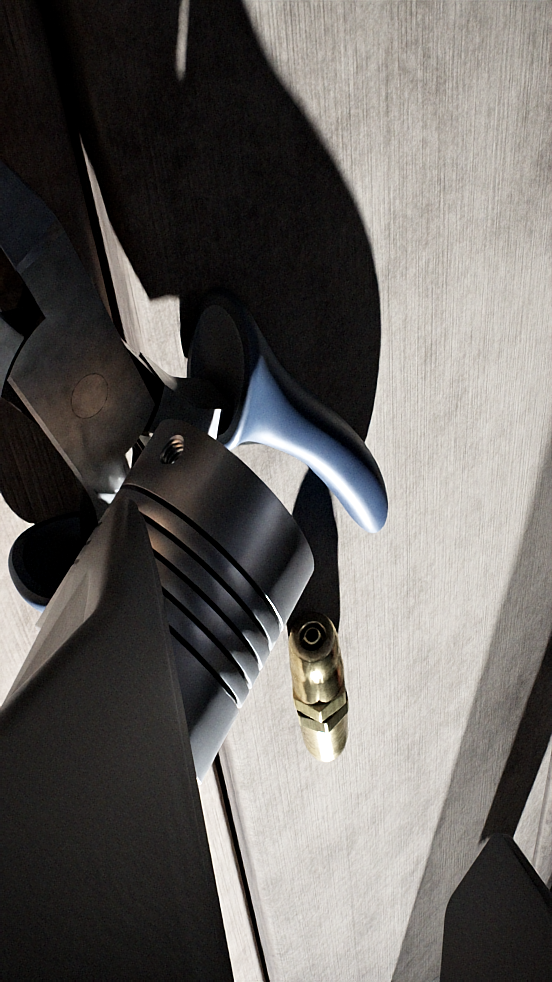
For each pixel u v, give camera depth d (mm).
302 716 207
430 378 193
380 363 180
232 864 235
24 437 134
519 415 225
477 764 314
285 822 242
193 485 116
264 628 119
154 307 139
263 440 147
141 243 132
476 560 245
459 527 231
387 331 177
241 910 249
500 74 165
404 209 164
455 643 260
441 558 232
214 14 123
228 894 240
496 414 217
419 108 156
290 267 153
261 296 152
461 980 110
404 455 200
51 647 78
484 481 228
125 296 138
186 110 127
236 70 129
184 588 112
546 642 304
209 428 140
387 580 220
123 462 132
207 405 138
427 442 204
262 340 137
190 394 139
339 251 159
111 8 114
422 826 307
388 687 245
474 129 167
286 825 243
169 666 62
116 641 58
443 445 208
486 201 179
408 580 226
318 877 272
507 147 175
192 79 125
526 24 163
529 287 202
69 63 119
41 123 115
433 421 201
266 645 121
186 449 119
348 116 146
